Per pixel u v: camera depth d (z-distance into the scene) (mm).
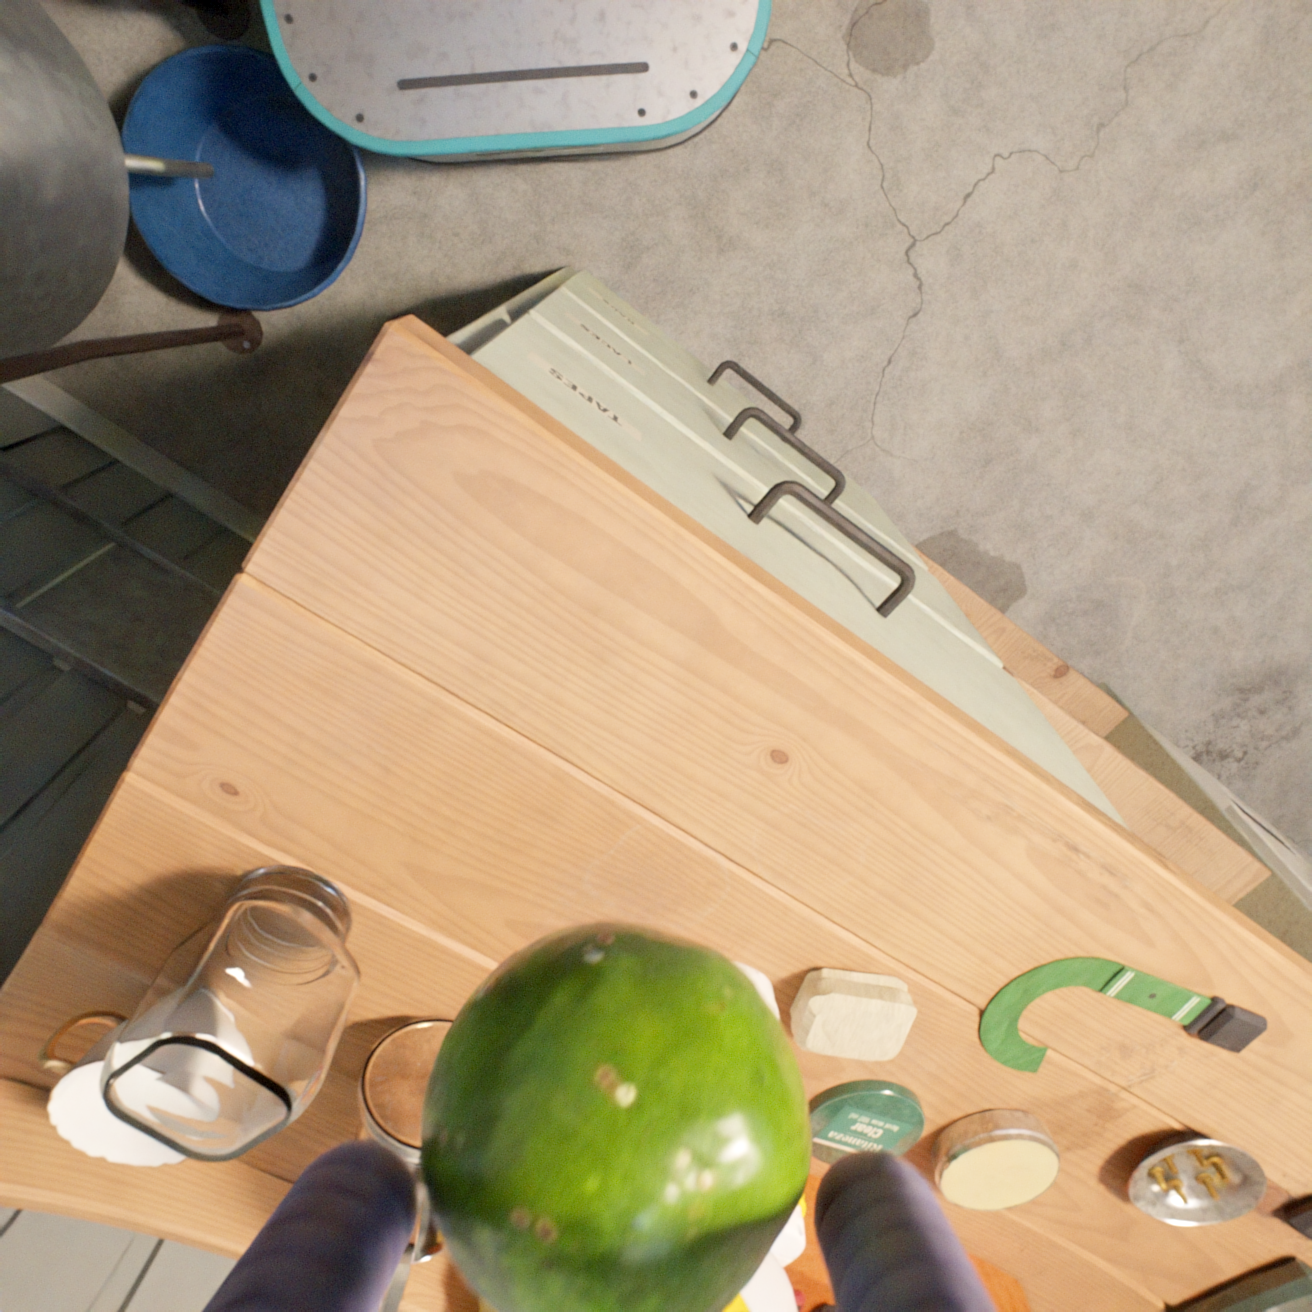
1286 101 1079
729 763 463
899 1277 90
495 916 506
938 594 821
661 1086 97
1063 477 1286
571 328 659
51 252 688
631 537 407
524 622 425
